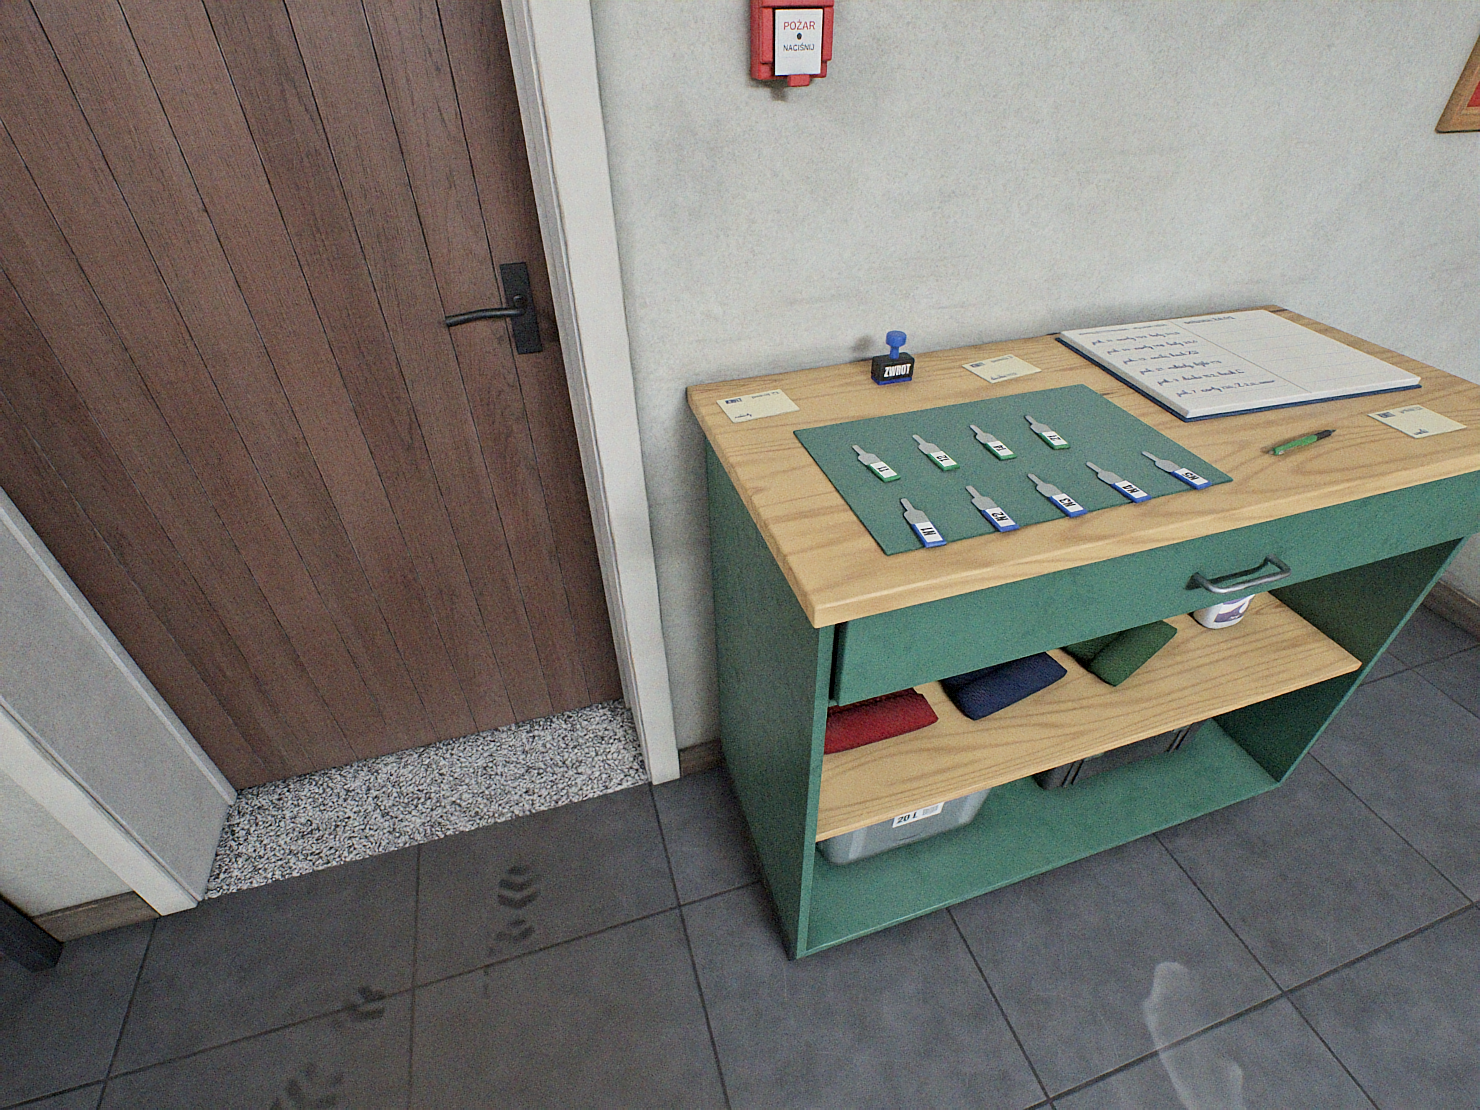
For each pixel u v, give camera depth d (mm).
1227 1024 1223
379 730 1630
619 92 829
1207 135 1092
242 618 1359
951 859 1370
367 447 1241
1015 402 1009
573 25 767
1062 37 941
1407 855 1458
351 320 1115
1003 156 1015
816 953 1330
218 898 1417
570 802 1587
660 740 1530
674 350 1038
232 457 1181
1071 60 963
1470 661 1882
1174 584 873
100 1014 1248
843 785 1091
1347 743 1682
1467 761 1635
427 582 1439
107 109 883
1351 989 1261
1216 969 1294
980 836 1407
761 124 895
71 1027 1231
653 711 1468
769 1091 1159
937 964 1311
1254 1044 1198
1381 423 961
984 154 1005
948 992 1273
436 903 1410
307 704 1525
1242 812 1545
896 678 810
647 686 1419
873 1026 1232
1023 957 1318
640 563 1232
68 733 1150
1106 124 1032
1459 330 1566
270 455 1198
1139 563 823
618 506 1150
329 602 1397
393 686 1568
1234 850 1476
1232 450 907
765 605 952
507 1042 1218
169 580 1271
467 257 1114
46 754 1102
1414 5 1065
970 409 993
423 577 1429
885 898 1312
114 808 1220
